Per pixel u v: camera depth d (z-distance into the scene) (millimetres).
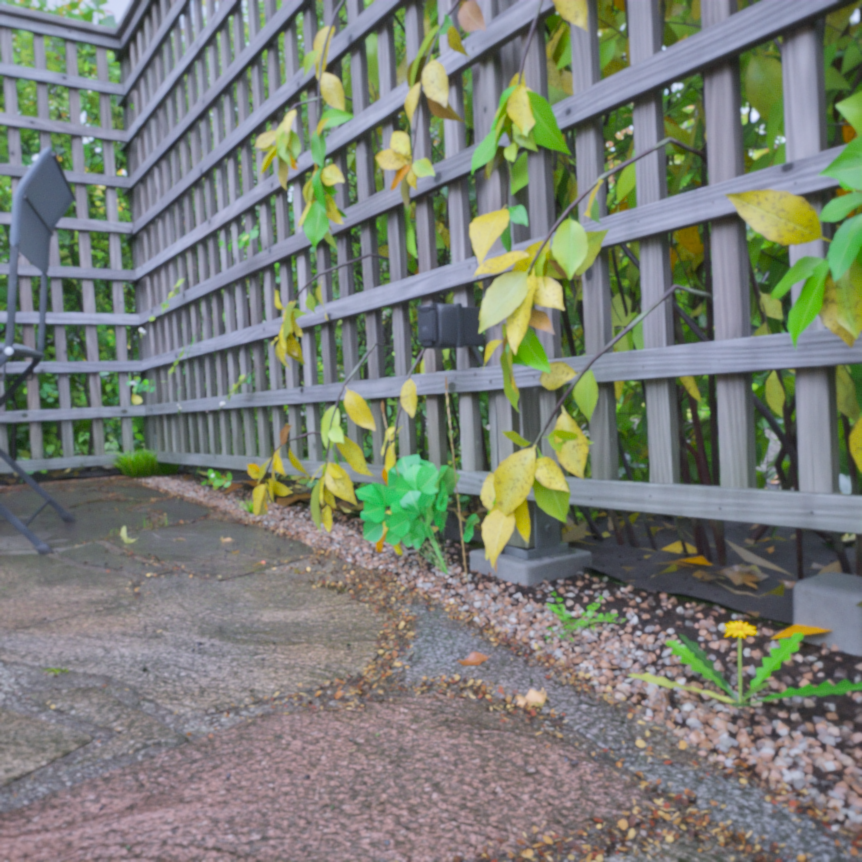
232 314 2550
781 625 1116
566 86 1353
